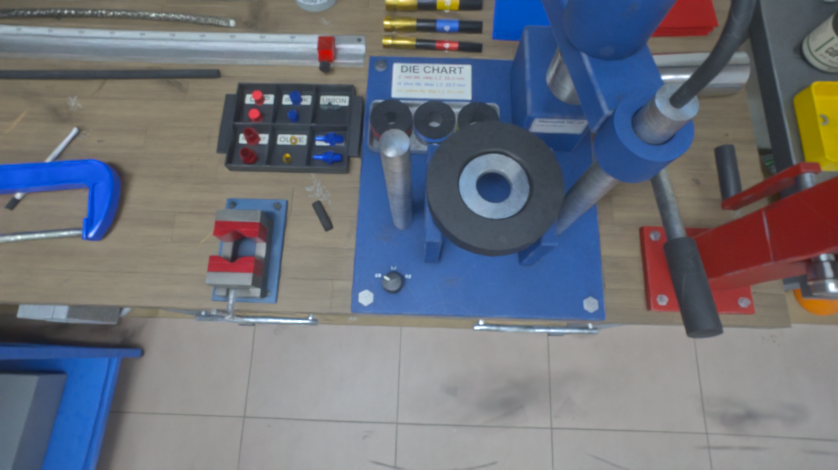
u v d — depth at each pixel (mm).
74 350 1165
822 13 731
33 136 679
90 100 695
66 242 634
